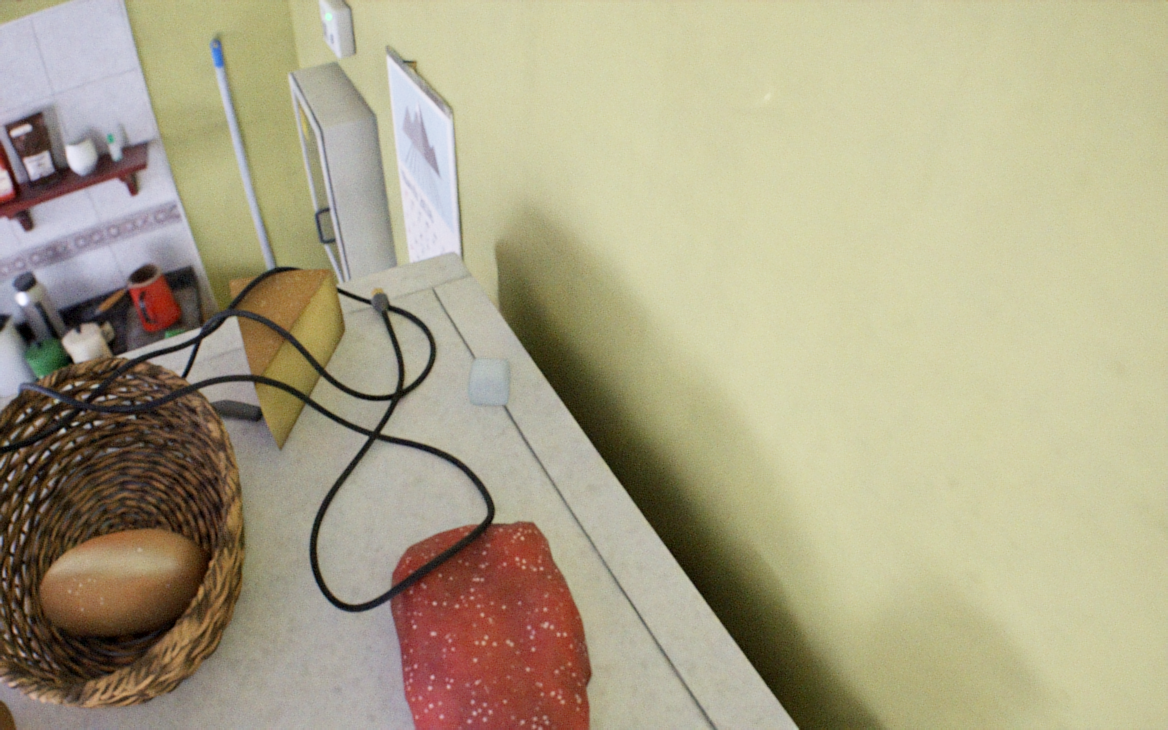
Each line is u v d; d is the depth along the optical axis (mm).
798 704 410
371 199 1060
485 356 533
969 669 264
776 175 288
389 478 445
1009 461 222
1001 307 208
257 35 1587
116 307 1806
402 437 471
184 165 1699
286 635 359
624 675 356
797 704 411
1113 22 141
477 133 606
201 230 1846
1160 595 174
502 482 448
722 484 416
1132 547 182
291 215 1978
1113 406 179
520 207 569
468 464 457
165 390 416
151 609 322
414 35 688
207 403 392
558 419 490
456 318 564
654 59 337
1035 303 196
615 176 413
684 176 350
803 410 324
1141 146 148
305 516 418
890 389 268
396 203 1023
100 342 1555
